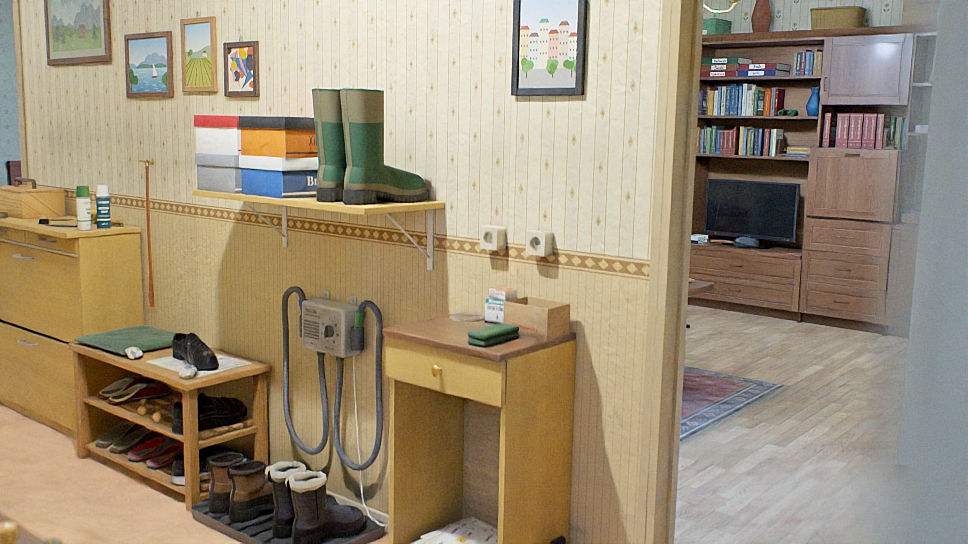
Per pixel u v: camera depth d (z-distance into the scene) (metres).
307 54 3.147
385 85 2.925
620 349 2.467
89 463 3.690
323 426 3.215
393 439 2.609
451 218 2.805
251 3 3.311
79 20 4.061
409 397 2.639
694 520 3.278
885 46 6.228
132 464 3.524
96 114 4.083
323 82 3.110
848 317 6.454
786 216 6.895
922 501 0.079
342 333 3.055
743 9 7.195
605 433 2.526
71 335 3.846
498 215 2.687
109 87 3.990
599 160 2.448
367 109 2.583
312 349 3.165
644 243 2.387
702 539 3.127
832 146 6.668
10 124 8.147
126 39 3.833
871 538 3.164
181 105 3.657
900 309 0.079
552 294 2.592
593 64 2.429
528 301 2.609
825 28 6.537
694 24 2.295
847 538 3.160
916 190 0.077
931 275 0.077
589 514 2.589
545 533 2.540
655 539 2.459
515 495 2.406
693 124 2.338
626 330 2.449
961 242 0.075
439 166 2.814
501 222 2.682
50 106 4.345
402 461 2.646
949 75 0.075
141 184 3.906
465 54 2.703
